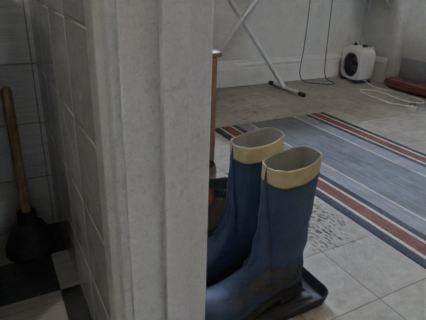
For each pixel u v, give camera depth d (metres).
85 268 0.849
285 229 0.862
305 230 0.902
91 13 0.424
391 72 3.004
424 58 2.775
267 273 0.892
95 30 0.428
